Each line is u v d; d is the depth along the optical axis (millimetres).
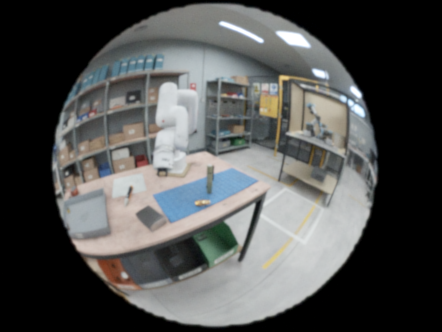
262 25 1141
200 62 2722
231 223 1577
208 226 549
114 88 1841
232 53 3061
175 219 502
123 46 1318
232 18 1075
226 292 753
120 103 2007
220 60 2980
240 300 645
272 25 995
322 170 2074
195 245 828
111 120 2092
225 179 791
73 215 316
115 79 1562
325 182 1942
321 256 863
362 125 2254
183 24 1292
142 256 818
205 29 1657
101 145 1800
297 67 3116
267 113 3477
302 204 1821
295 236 1288
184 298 653
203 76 2921
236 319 358
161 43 1916
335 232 1109
